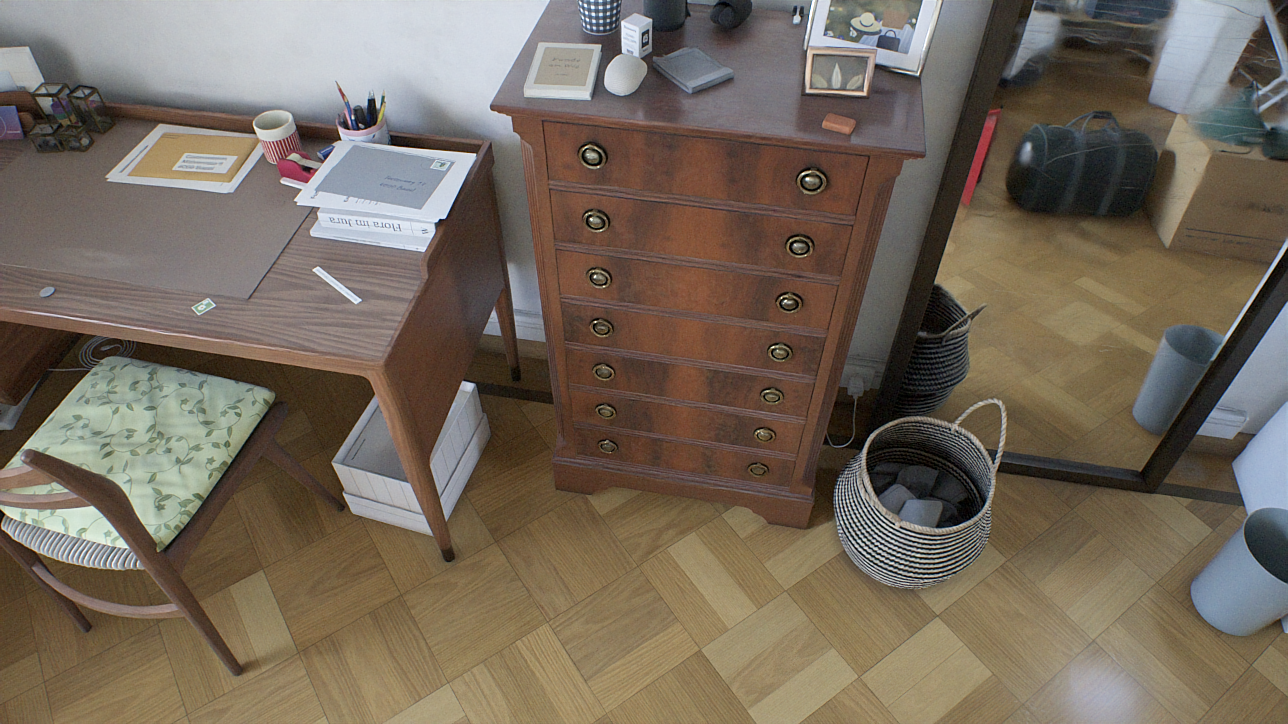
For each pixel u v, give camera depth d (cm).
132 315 151.2
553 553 203.4
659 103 130.4
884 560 184.2
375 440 202.0
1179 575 200.0
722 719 177.6
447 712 178.1
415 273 158.9
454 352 179.9
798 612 193.7
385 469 196.5
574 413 190.7
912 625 191.7
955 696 180.9
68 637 187.7
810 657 186.7
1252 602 178.4
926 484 201.9
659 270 153.0
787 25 147.6
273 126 181.8
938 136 170.4
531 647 187.8
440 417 176.9
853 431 228.2
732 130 125.8
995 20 144.0
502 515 210.2
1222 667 184.9
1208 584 188.8
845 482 194.1
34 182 177.2
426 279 157.9
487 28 170.7
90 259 160.9
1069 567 201.4
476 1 166.6
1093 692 181.4
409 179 164.0
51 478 125.6
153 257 161.3
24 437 224.7
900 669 184.9
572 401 187.4
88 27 187.5
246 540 204.8
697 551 204.0
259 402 173.3
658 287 156.2
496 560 202.0
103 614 191.6
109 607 164.5
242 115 188.4
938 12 129.6
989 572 200.6
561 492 214.8
